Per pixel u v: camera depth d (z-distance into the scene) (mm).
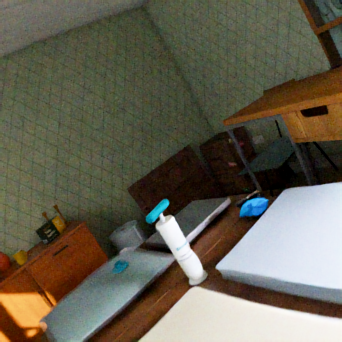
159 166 3302
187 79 3638
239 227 1096
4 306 1969
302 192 963
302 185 2840
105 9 2959
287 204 949
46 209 2659
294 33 2430
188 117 3624
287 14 2379
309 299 614
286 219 873
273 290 706
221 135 3494
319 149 2598
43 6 2184
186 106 3629
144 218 3165
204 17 2989
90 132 2967
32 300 2081
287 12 2369
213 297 761
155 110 3393
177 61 3594
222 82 3289
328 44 2140
